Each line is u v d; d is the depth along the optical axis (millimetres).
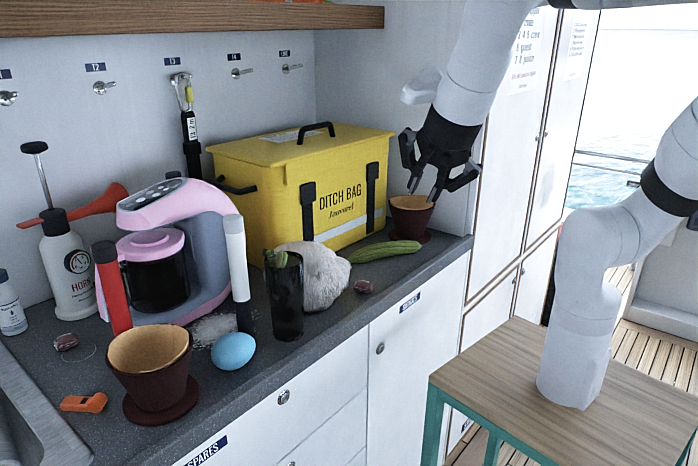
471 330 1424
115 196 931
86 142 936
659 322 2366
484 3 491
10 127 828
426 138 680
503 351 889
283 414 798
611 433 704
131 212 749
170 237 824
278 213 986
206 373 753
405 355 1110
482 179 1182
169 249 787
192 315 873
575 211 669
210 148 1052
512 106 1208
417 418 1279
